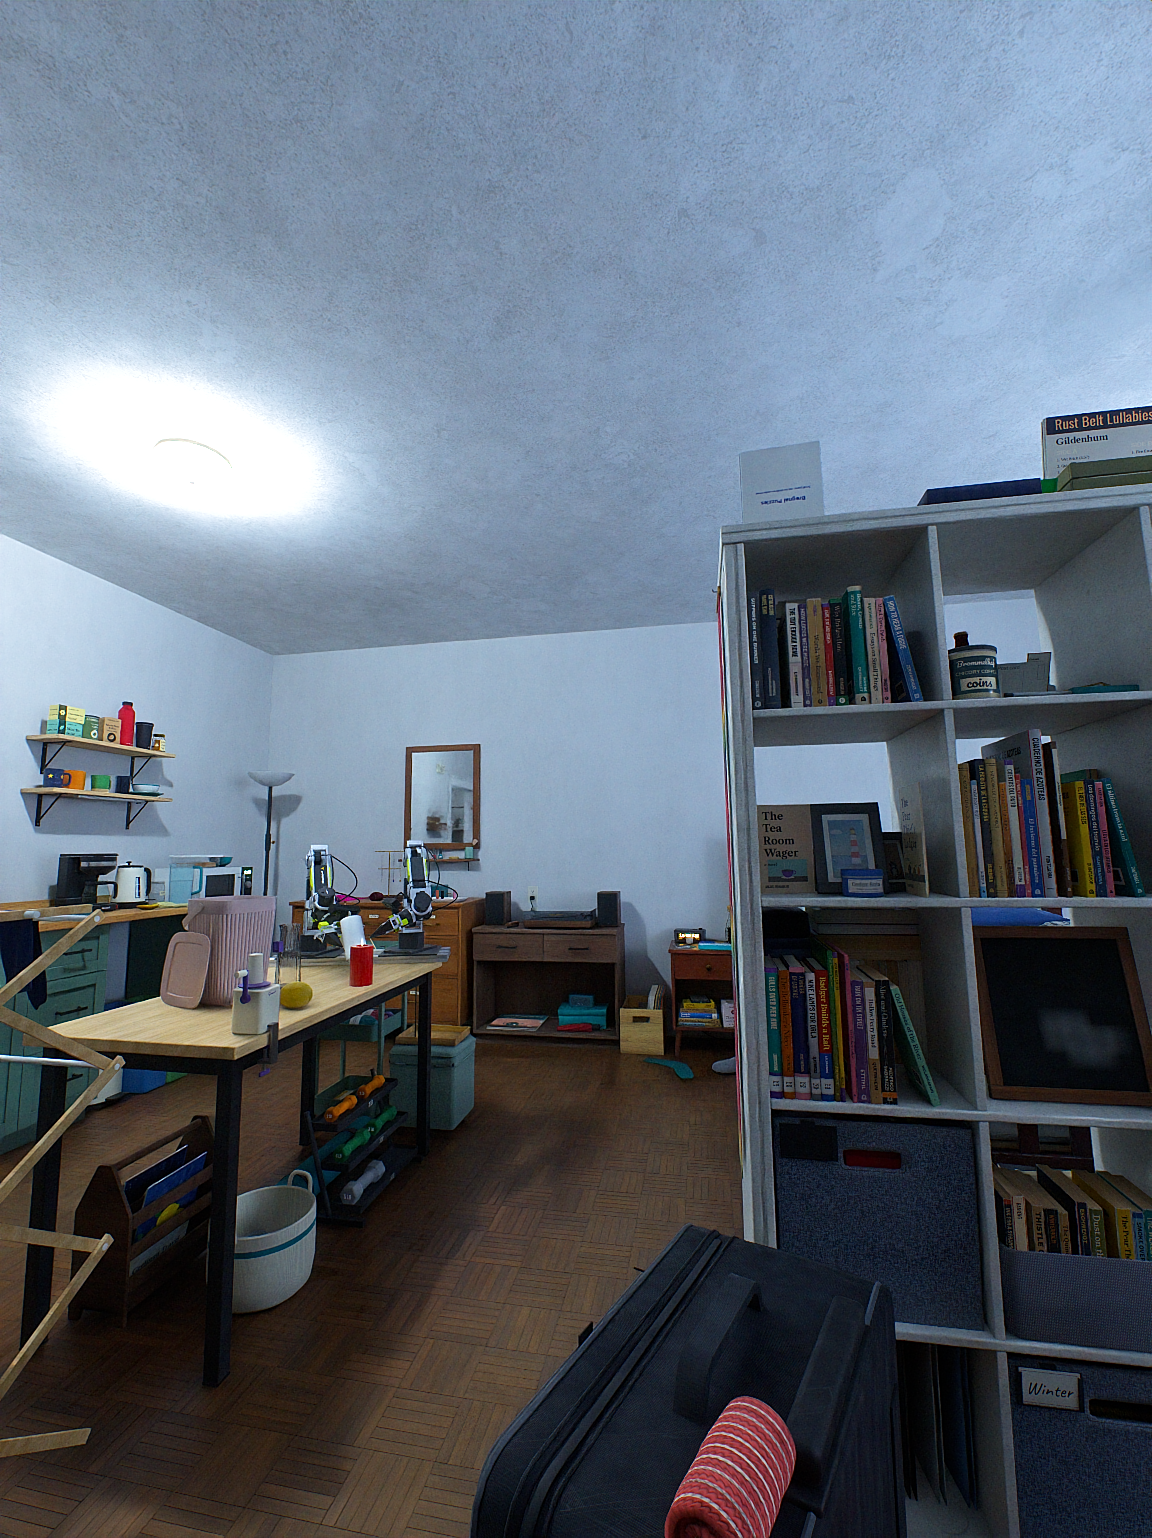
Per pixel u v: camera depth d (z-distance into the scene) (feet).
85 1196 5.463
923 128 4.472
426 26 3.883
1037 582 4.845
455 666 15.484
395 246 5.335
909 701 3.929
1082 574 4.328
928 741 4.095
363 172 4.738
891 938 4.404
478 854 14.783
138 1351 5.011
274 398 7.124
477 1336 5.162
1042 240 5.319
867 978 3.835
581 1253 6.225
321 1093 9.203
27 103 4.240
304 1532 3.651
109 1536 3.622
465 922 13.328
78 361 6.527
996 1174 3.712
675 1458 1.737
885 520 4.009
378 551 10.830
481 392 7.079
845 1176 3.652
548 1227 6.664
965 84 4.205
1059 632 4.633
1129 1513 3.212
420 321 6.108
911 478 8.825
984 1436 3.539
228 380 6.837
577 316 6.074
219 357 6.514
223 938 6.159
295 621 14.078
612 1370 2.048
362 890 15.223
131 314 5.965
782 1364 2.052
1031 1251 3.416
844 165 4.722
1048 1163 5.741
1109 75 4.148
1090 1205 3.428
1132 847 3.923
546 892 14.368
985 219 5.138
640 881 13.999
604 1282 5.799
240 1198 6.125
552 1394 1.964
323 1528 3.673
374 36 3.928
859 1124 3.668
